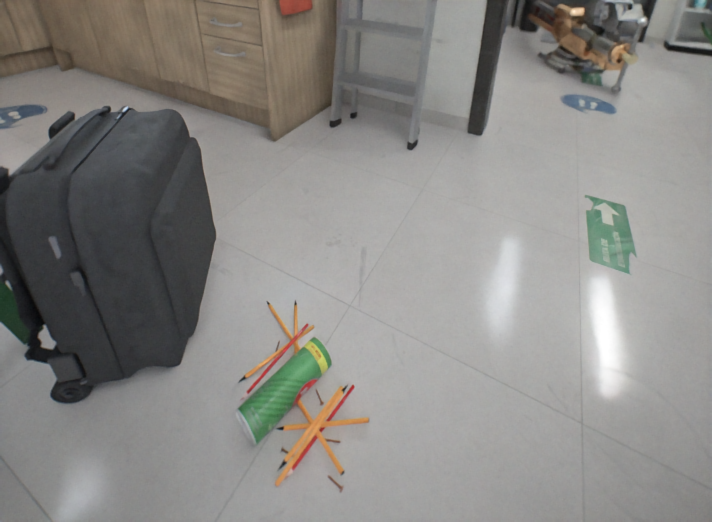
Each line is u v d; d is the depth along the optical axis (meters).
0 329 0.813
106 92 2.001
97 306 0.616
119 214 0.579
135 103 1.889
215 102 1.787
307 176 1.374
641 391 0.749
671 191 1.376
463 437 0.668
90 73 2.241
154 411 0.686
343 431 0.669
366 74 1.727
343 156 1.509
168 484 0.596
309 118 1.798
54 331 0.619
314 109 1.821
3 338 0.795
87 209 0.569
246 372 0.753
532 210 1.247
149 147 0.671
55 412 0.678
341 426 0.676
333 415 0.687
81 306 0.609
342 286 0.947
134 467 0.613
